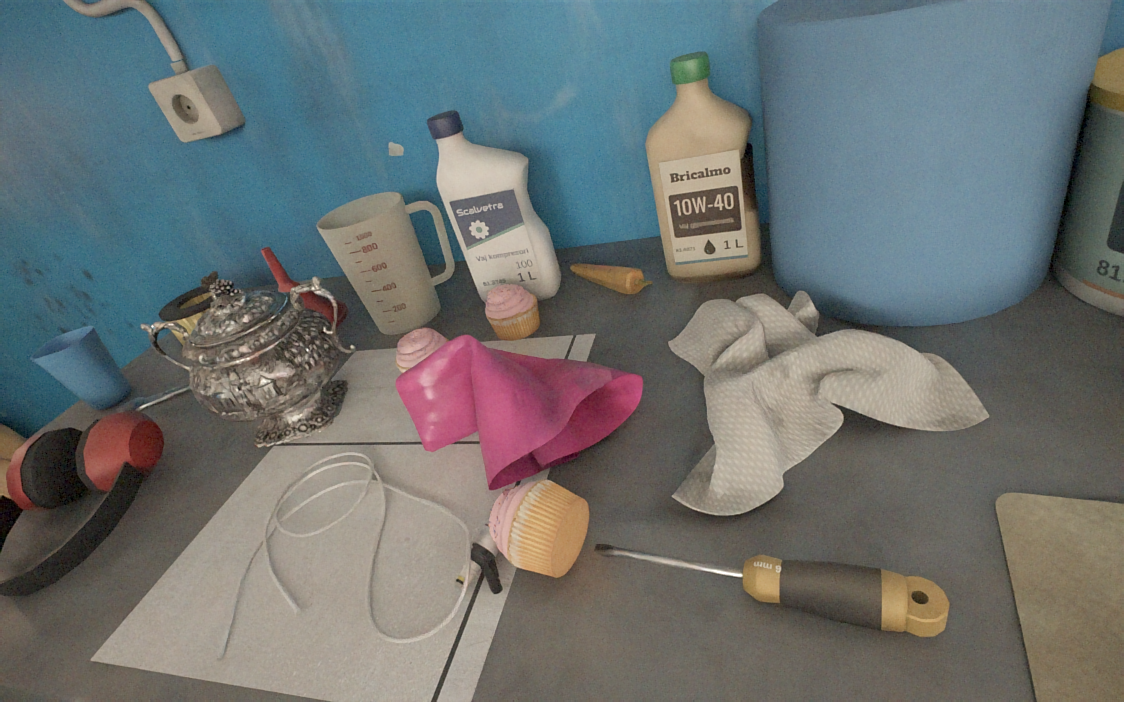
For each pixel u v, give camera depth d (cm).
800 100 47.3
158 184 95.5
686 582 37.5
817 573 32.8
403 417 59.9
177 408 73.8
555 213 82.1
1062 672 28.5
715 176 59.5
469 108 75.9
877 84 42.3
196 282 107.3
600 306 68.7
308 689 37.8
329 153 84.7
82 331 77.6
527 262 70.0
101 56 83.8
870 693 30.0
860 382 43.2
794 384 46.4
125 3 75.9
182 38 79.3
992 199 44.8
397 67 74.9
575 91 71.6
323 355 58.9
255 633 42.4
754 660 32.7
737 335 49.9
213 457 62.7
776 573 33.8
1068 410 41.0
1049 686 28.2
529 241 68.3
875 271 50.5
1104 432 38.9
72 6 77.7
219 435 66.1
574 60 69.5
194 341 55.6
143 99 86.5
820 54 43.8
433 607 40.5
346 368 71.3
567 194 80.0
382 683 36.8
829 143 46.9
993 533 35.2
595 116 72.9
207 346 54.5
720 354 52.1
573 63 69.7
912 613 30.5
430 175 83.1
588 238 83.3
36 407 148.1
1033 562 33.0
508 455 45.8
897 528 37.0
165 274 107.9
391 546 46.0
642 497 44.0
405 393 52.7
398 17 71.2
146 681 41.4
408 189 85.3
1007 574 33.1
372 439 58.2
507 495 39.7
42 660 45.4
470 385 53.8
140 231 102.8
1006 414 42.0
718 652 33.5
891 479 40.0
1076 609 30.6
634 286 67.8
